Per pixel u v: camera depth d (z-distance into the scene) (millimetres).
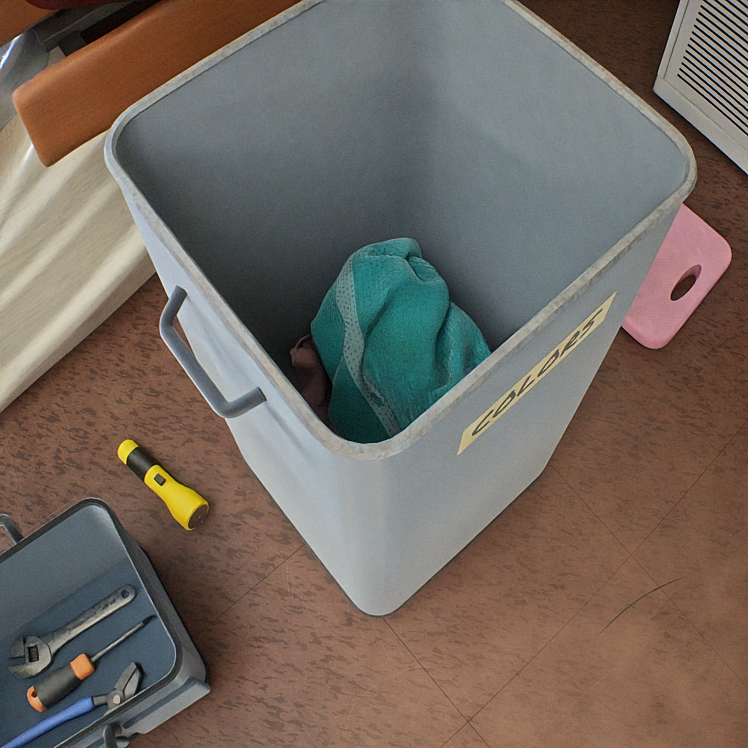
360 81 764
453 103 805
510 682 957
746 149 1266
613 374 1140
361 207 924
